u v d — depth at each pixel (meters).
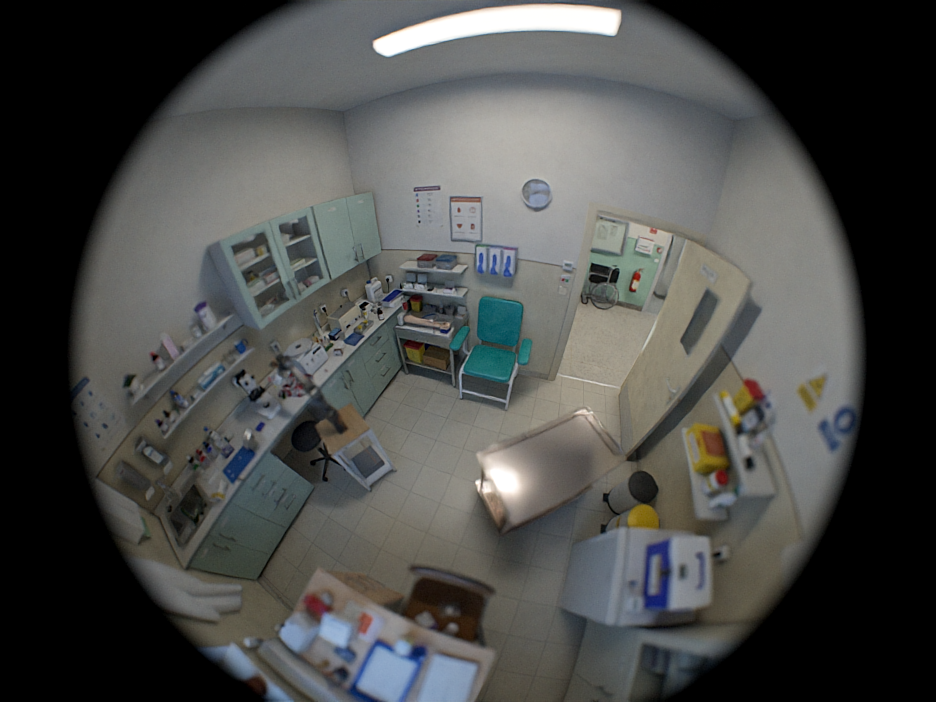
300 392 1.678
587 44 0.541
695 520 0.934
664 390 1.626
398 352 2.949
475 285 2.507
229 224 1.100
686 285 1.477
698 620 0.456
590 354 3.366
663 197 1.301
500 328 2.549
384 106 1.455
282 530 1.419
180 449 0.961
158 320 0.777
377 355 2.536
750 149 0.572
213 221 0.973
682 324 1.504
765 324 0.743
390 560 1.484
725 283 0.970
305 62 0.566
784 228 0.514
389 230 2.380
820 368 0.359
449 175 1.819
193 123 0.487
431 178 1.880
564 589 1.216
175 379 0.944
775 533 0.357
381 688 0.423
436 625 0.858
